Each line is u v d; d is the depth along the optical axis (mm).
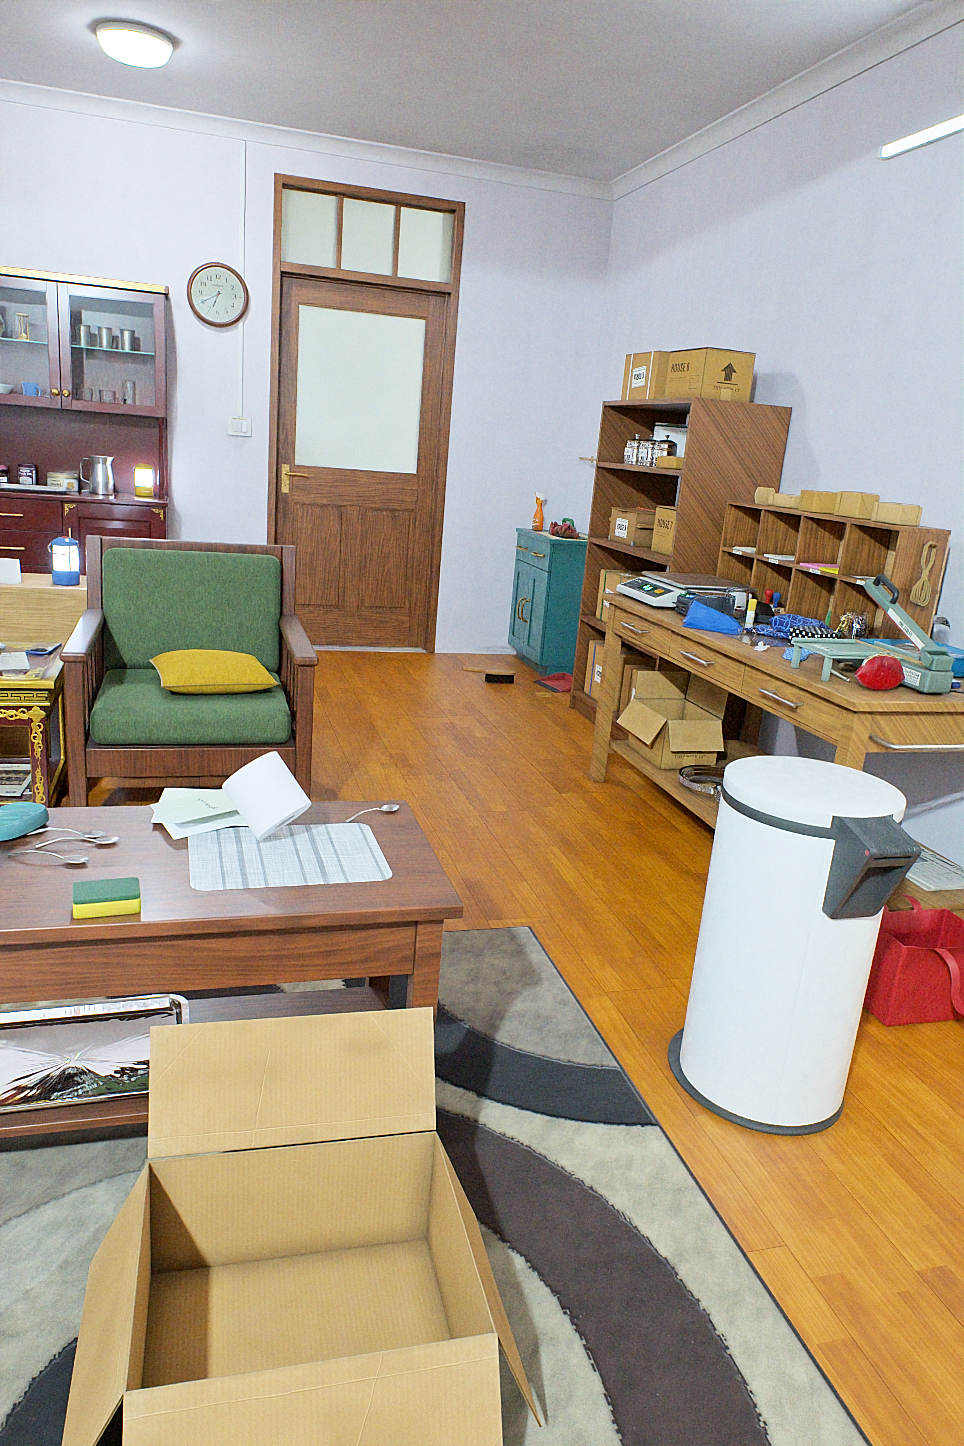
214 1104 1487
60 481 5088
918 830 3263
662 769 3639
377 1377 1168
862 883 1800
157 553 3369
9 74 4565
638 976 2513
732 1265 1621
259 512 5588
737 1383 1414
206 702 3070
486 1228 1655
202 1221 1501
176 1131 1467
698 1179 1820
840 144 3658
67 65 4379
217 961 1540
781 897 1843
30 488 4831
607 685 3856
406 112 4625
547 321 5719
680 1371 1425
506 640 6221
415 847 1799
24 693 2858
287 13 3629
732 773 1948
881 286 3439
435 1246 1550
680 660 3263
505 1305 1510
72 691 2852
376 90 4363
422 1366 1183
